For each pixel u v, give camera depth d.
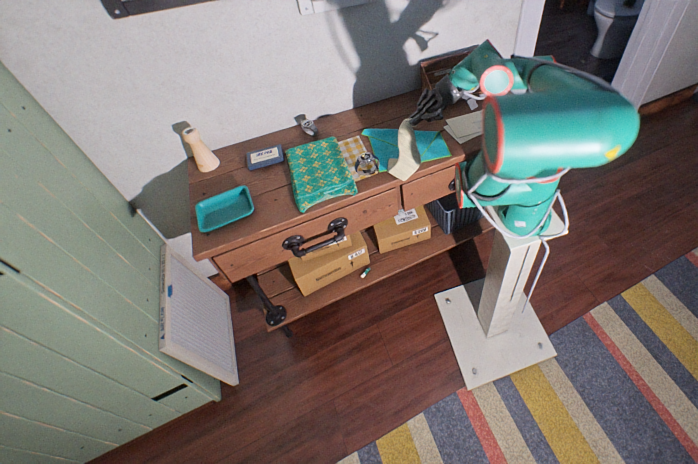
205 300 1.537
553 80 0.745
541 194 0.929
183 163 1.281
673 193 2.161
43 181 0.897
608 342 1.591
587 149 0.521
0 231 0.729
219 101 1.201
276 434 1.382
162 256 1.365
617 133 0.518
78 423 1.109
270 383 1.500
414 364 1.542
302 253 1.107
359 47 1.306
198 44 1.069
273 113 1.316
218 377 1.399
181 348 1.218
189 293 1.425
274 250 1.128
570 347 1.579
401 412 1.425
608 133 0.514
